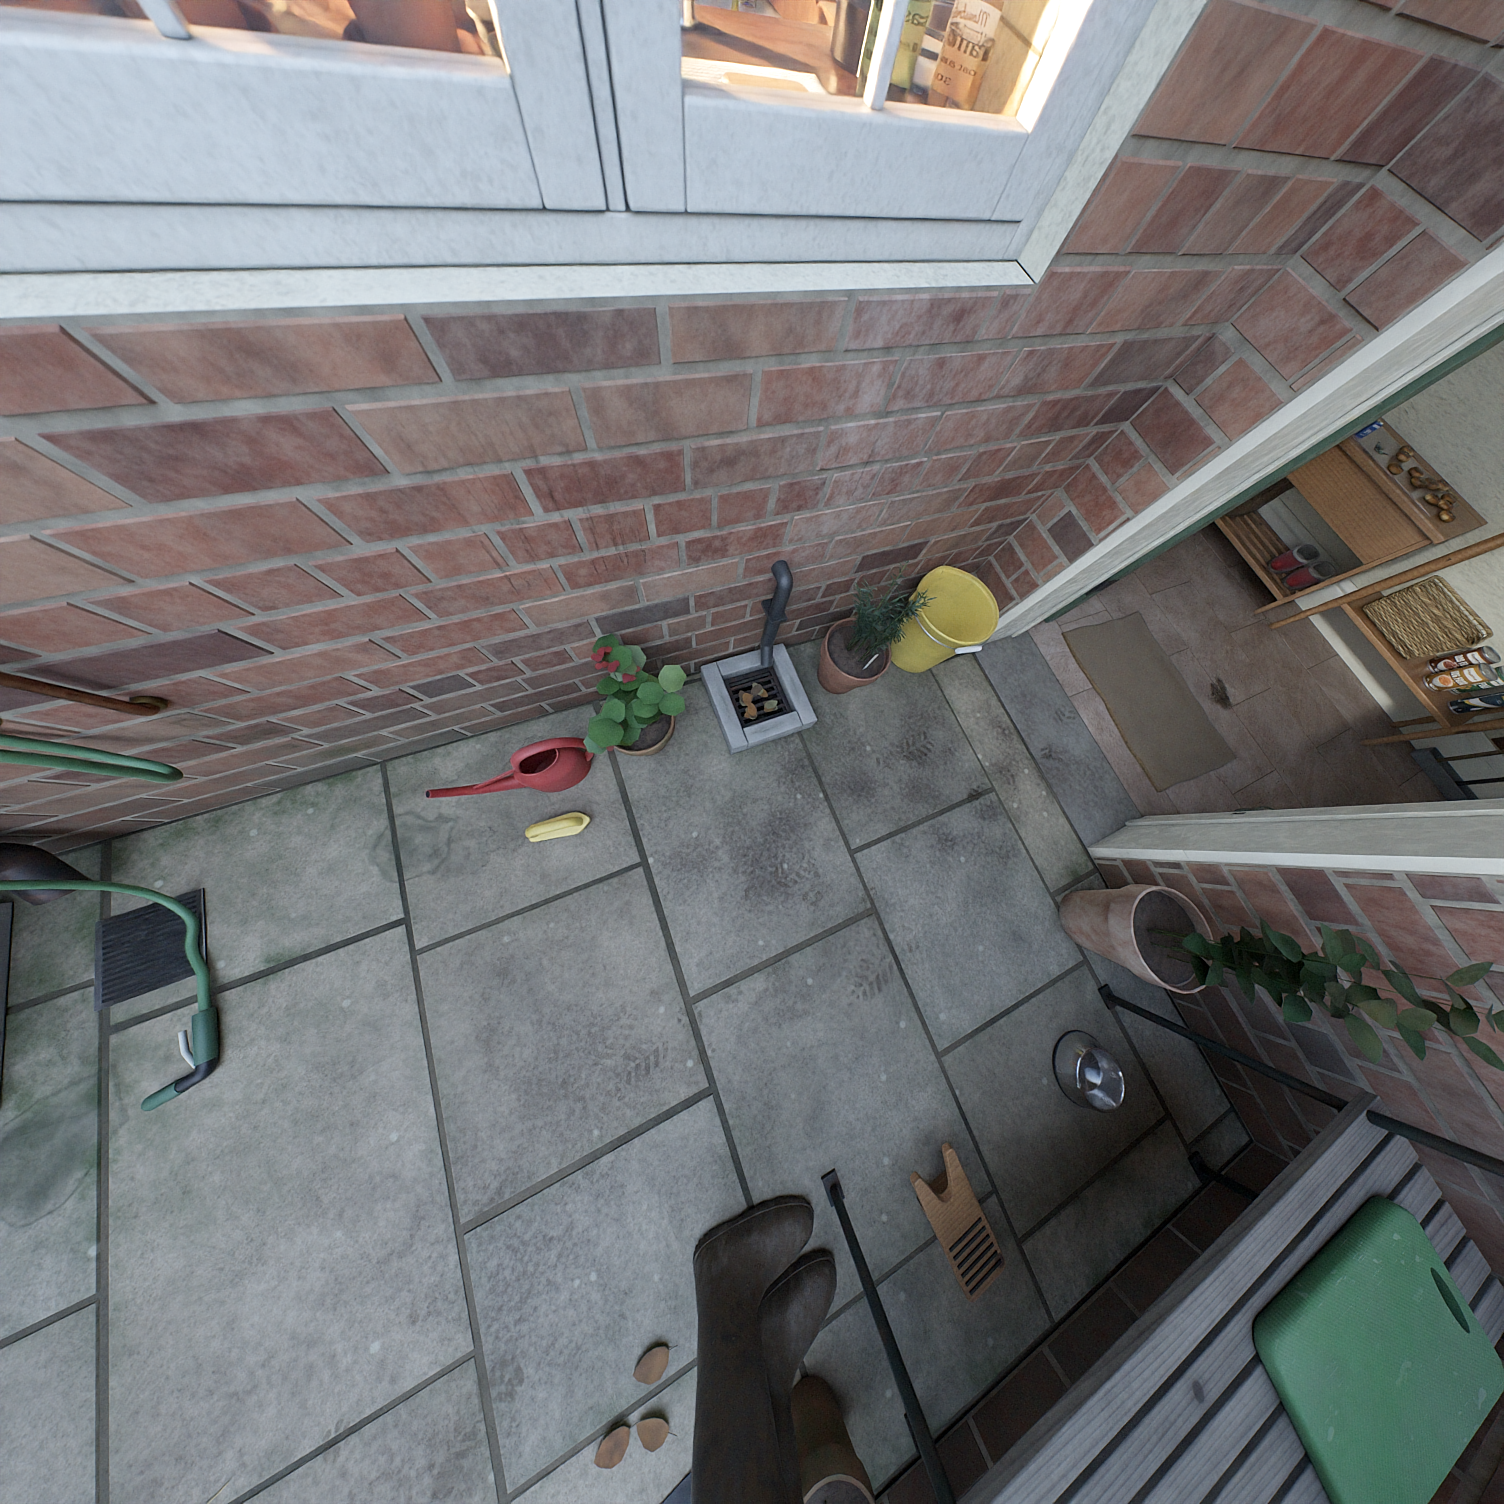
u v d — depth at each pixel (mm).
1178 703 1419
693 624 901
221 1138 728
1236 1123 1020
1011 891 1116
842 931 1012
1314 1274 551
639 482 515
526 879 936
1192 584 1642
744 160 322
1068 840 1194
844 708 1210
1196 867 931
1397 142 463
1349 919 726
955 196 394
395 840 921
